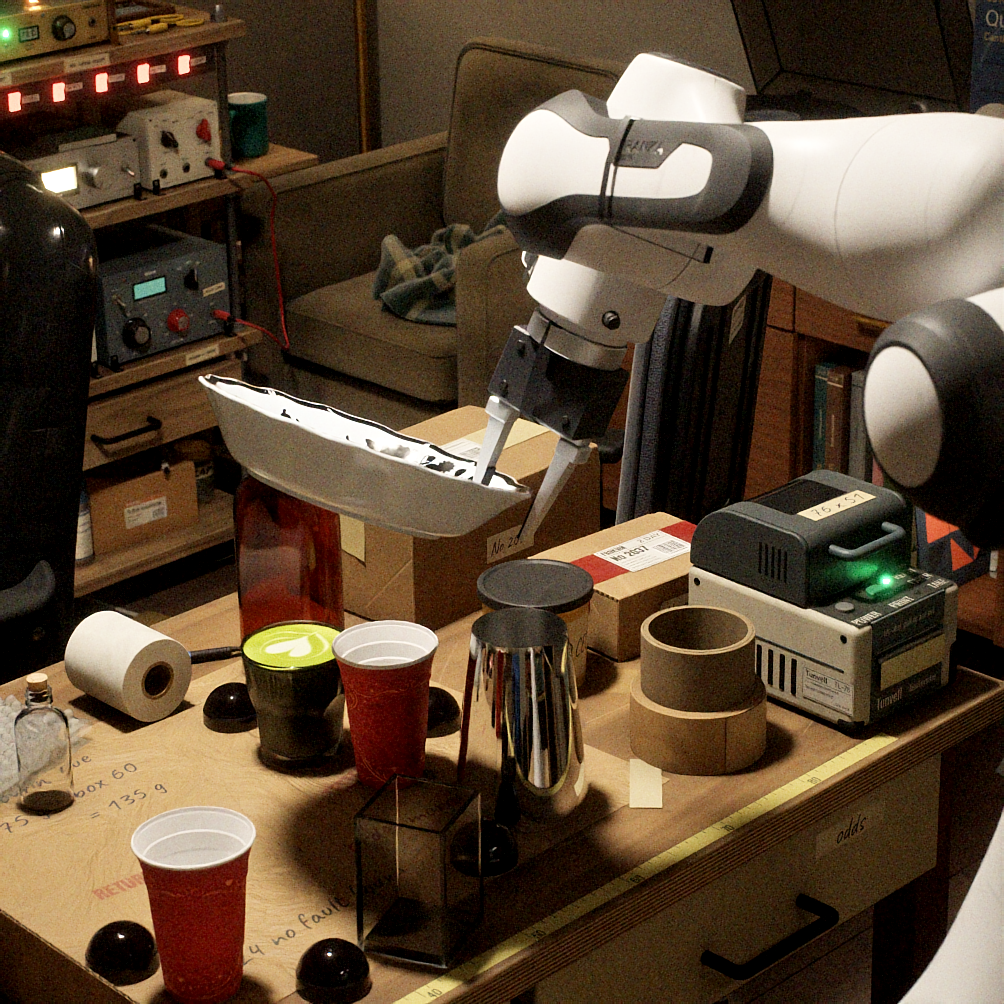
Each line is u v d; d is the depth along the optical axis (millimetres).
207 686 2185
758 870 1994
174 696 2133
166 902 1721
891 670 2080
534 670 1917
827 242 1426
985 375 1261
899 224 1367
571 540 2384
